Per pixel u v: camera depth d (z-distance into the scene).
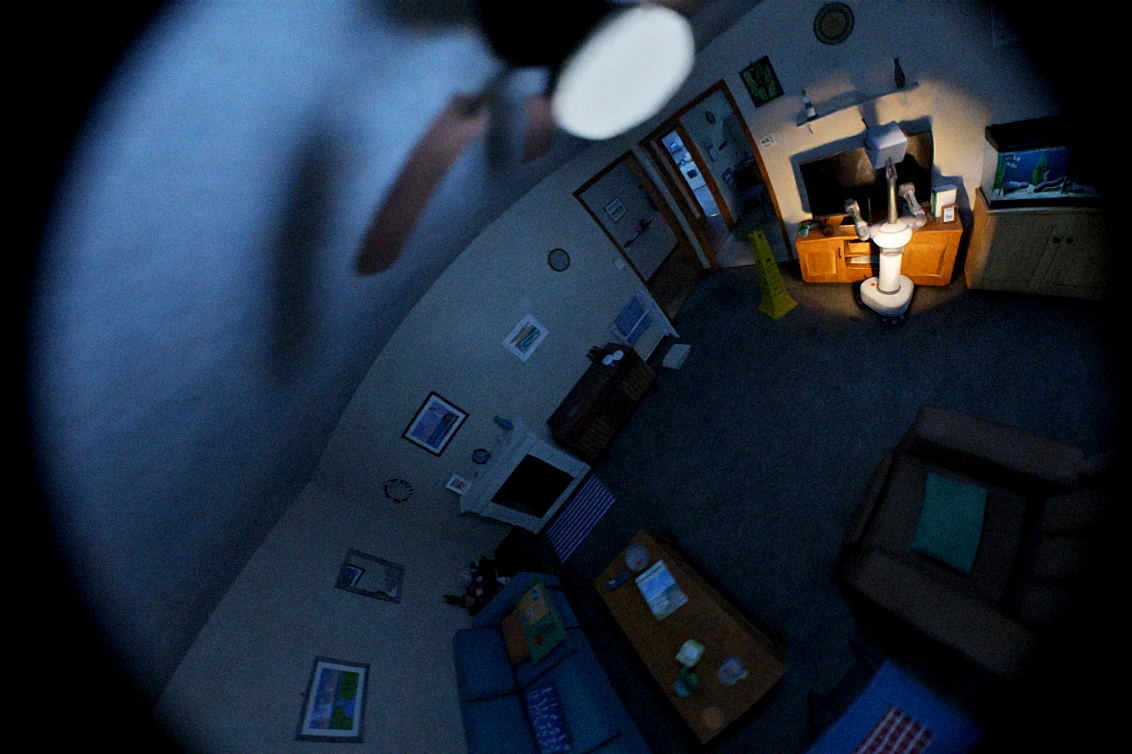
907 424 0.801
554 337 2.386
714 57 0.965
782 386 1.612
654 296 2.859
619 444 2.528
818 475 1.097
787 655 0.622
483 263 1.902
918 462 0.519
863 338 1.242
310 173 0.233
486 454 2.186
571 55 0.167
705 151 2.762
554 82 0.299
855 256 1.364
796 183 1.445
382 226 0.317
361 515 1.682
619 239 3.884
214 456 0.293
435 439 2.030
